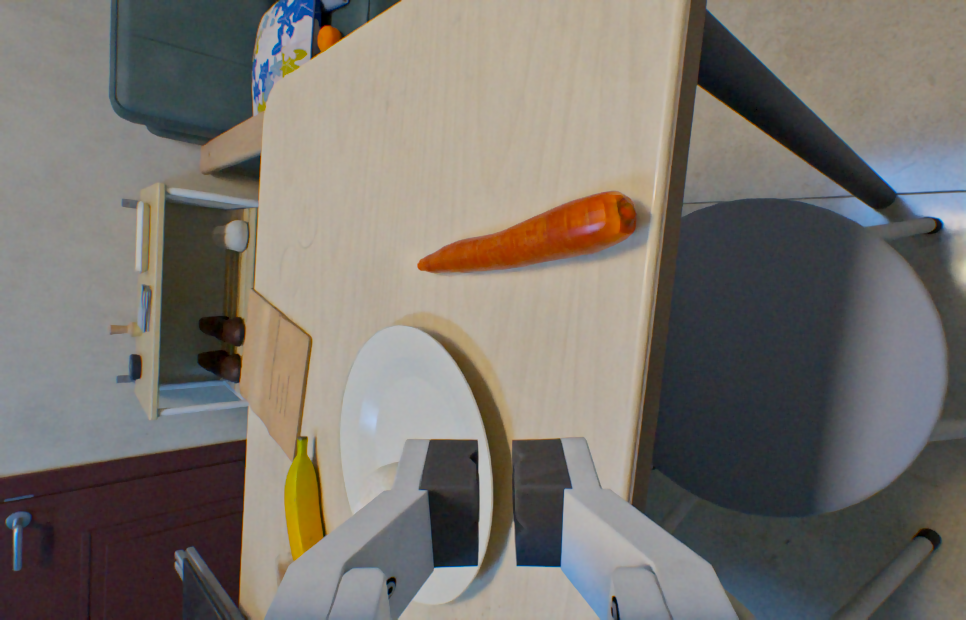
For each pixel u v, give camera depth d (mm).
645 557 67
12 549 1389
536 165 283
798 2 832
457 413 318
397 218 394
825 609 794
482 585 313
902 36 731
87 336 1442
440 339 349
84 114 1379
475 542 87
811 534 809
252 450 660
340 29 1170
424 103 367
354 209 448
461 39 336
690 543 959
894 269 390
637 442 238
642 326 233
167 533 1641
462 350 331
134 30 1255
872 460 397
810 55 818
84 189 1398
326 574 66
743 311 470
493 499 307
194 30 1323
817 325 425
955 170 687
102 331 1464
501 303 303
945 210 694
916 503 713
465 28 332
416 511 81
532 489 83
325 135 497
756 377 461
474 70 325
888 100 742
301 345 526
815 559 805
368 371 399
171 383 1576
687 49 224
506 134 302
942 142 697
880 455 393
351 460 418
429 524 85
